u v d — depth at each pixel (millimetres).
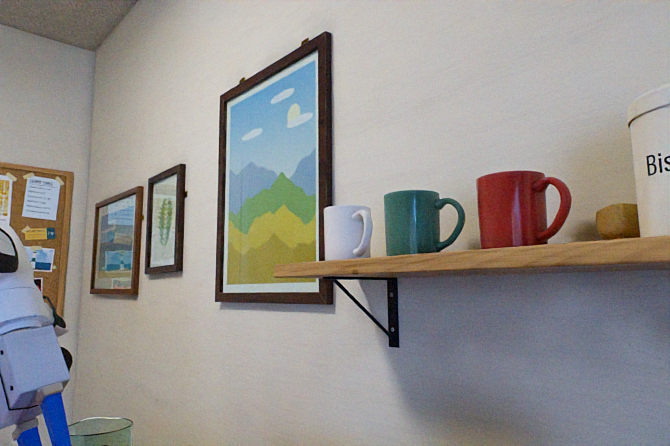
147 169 1824
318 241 1029
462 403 749
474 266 534
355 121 987
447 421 766
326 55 1053
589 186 639
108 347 1973
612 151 622
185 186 1564
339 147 1017
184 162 1585
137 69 2002
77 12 2154
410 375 827
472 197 767
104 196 2188
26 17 2204
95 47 2455
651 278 578
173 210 1595
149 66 1901
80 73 2449
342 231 802
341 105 1024
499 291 719
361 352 917
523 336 687
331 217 814
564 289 651
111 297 1999
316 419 996
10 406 629
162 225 1652
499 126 744
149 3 1961
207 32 1538
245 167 1281
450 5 834
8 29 2280
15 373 618
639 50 611
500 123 743
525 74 720
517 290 699
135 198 1867
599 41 647
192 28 1627
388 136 914
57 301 2256
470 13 802
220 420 1276
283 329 1106
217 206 1355
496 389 710
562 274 654
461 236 776
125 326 1852
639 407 577
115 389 1871
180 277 1533
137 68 2003
